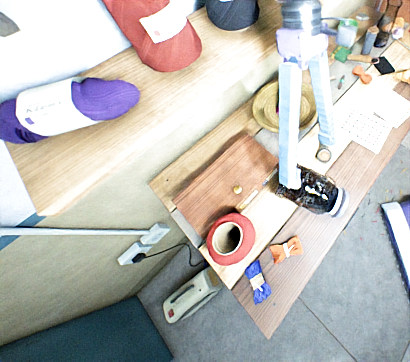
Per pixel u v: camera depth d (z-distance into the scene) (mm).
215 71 385
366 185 664
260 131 773
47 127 284
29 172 292
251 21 418
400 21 1011
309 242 587
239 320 1085
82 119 292
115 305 1002
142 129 324
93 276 772
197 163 713
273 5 492
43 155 304
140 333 986
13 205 436
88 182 290
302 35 283
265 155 633
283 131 372
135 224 784
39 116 273
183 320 1089
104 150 307
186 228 611
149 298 1138
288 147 381
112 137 318
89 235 642
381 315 1085
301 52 299
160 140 640
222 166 617
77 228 592
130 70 391
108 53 409
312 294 1134
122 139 316
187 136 722
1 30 268
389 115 797
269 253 575
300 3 273
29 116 271
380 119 788
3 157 379
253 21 424
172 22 311
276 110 785
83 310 850
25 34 315
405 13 1273
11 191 419
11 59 319
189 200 569
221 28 420
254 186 585
